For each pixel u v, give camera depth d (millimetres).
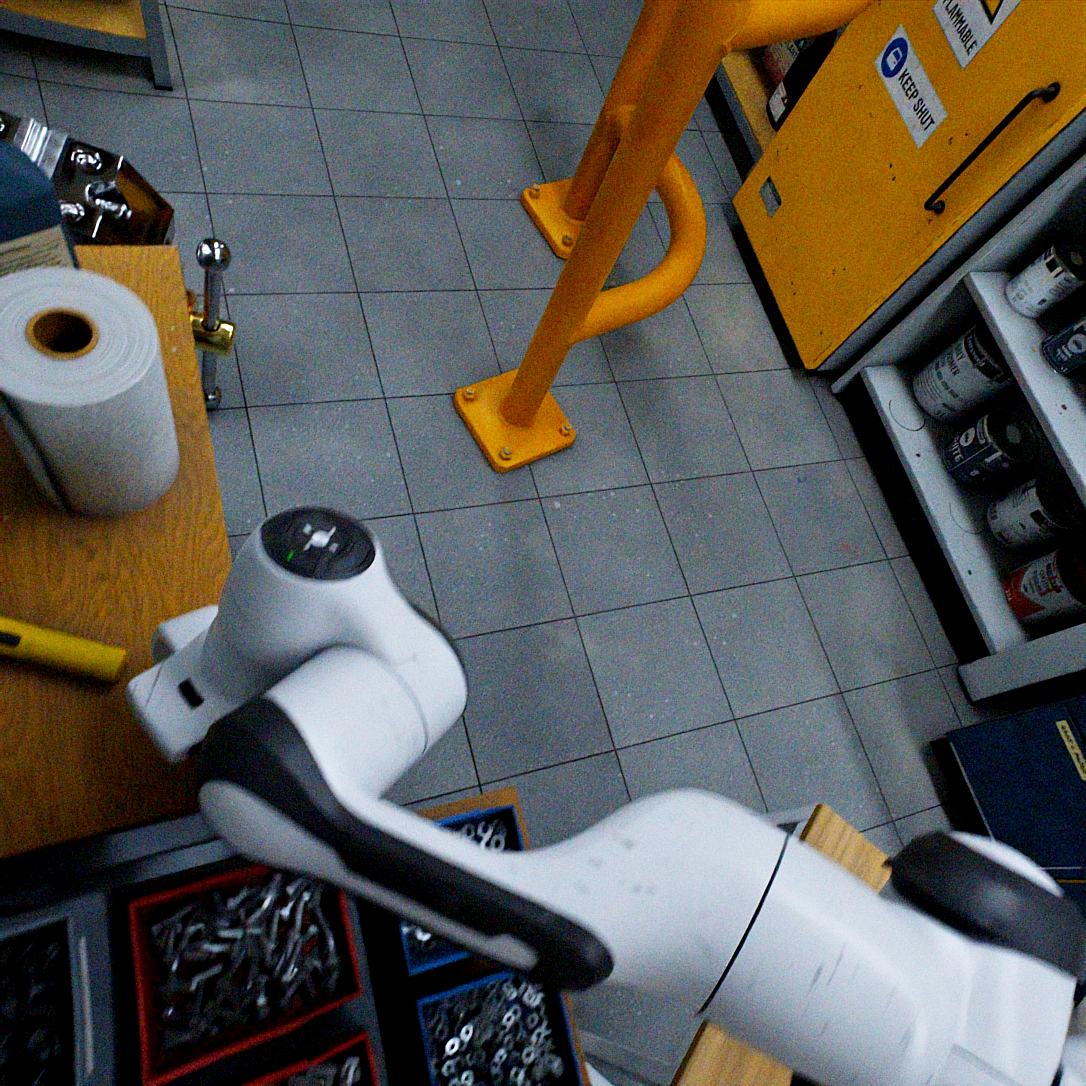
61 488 744
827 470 2209
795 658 1945
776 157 2226
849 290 2056
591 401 2067
